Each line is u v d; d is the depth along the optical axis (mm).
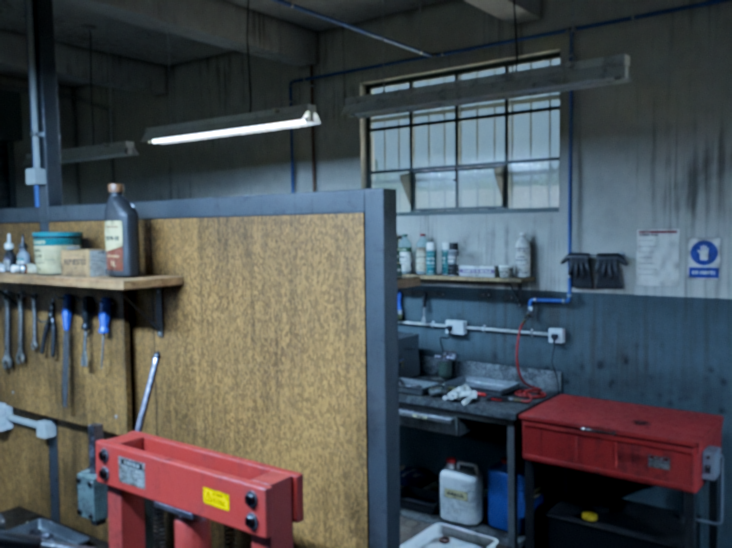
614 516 3543
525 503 3585
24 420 2347
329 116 4990
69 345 2127
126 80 5682
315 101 5058
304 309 1610
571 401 3810
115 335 1986
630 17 3695
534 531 3602
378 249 1477
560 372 4069
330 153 5004
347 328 1538
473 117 4401
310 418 1618
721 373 3587
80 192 6874
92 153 4823
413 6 4469
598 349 3947
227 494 1321
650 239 3747
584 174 3937
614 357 3898
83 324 2026
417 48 4530
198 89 5785
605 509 3582
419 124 4637
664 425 3340
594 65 2531
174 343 1894
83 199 6852
